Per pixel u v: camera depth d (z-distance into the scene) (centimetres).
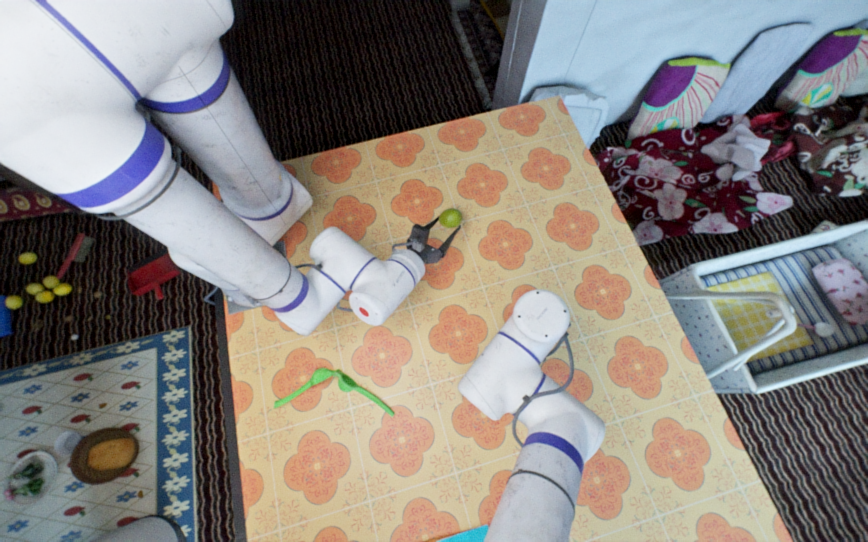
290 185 85.0
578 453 56.2
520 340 65.7
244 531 89.7
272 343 104.7
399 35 260.4
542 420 61.3
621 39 170.2
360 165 124.5
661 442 95.0
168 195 44.9
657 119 205.0
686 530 88.5
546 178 122.0
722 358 129.4
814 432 171.7
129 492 166.4
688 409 97.6
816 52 205.9
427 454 94.7
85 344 189.3
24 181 177.1
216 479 167.9
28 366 185.8
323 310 81.5
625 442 95.1
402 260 86.8
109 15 32.4
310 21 266.1
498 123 129.8
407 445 95.4
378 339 104.7
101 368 185.0
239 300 103.2
